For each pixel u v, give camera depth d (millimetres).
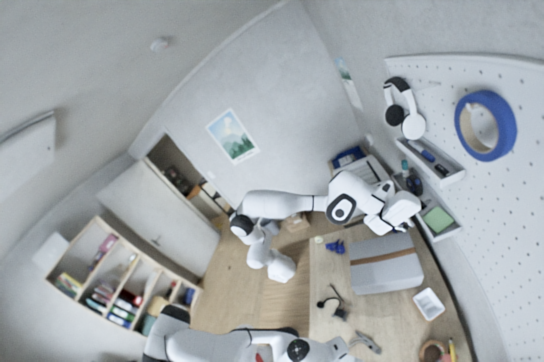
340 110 1494
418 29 237
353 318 590
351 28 549
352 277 629
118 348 961
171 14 535
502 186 165
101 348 809
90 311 835
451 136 282
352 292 688
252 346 474
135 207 1857
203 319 1702
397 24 290
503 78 104
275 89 1450
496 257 190
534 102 70
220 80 1434
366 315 571
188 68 1271
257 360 457
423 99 335
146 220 1940
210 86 1474
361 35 510
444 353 269
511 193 145
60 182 862
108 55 466
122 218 1652
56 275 785
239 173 2086
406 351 375
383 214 481
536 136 81
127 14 359
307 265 1013
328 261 895
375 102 771
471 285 312
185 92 1520
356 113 1348
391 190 900
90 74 460
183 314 375
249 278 1942
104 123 925
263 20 1093
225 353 295
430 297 458
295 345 349
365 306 604
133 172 1968
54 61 242
